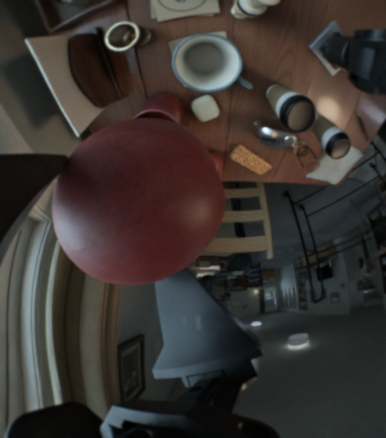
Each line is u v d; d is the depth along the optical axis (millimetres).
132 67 172
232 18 88
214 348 58
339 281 2891
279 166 382
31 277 188
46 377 97
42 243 228
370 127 177
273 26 85
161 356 62
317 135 224
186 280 77
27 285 179
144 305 781
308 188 1529
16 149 133
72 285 221
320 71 131
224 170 412
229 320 62
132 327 596
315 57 109
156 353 834
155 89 219
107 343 209
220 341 59
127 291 610
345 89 135
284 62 145
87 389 112
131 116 266
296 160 355
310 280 1098
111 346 210
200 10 77
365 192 1407
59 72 81
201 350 59
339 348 985
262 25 89
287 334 2594
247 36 117
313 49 92
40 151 206
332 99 174
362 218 2147
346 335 1226
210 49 145
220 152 357
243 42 129
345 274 2701
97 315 198
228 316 63
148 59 163
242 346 55
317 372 744
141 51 146
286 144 252
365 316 1420
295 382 753
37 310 168
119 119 268
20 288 173
